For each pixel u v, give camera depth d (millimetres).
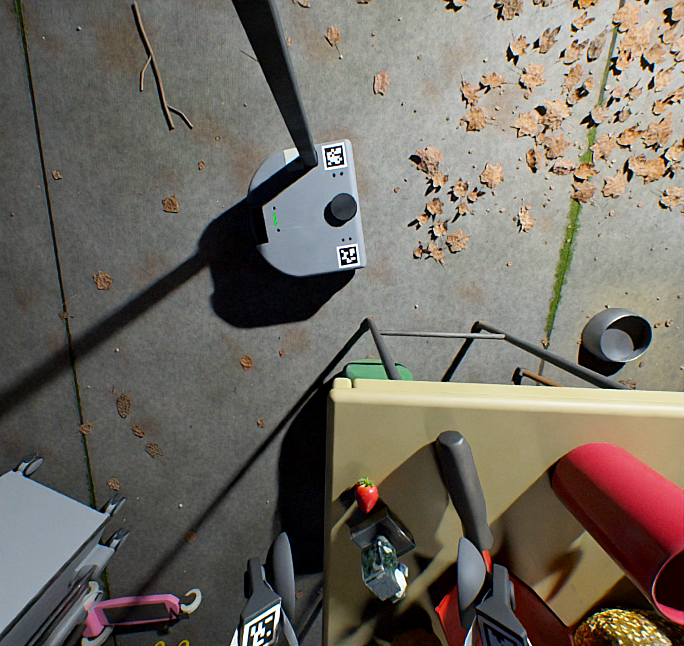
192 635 1363
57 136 920
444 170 886
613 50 801
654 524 203
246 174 917
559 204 891
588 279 934
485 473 292
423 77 837
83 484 1207
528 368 1007
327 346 1026
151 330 1045
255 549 1235
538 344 987
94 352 1075
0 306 1054
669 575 229
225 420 1109
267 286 990
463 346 1001
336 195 753
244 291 998
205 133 897
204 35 841
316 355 1035
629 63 803
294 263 811
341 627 346
